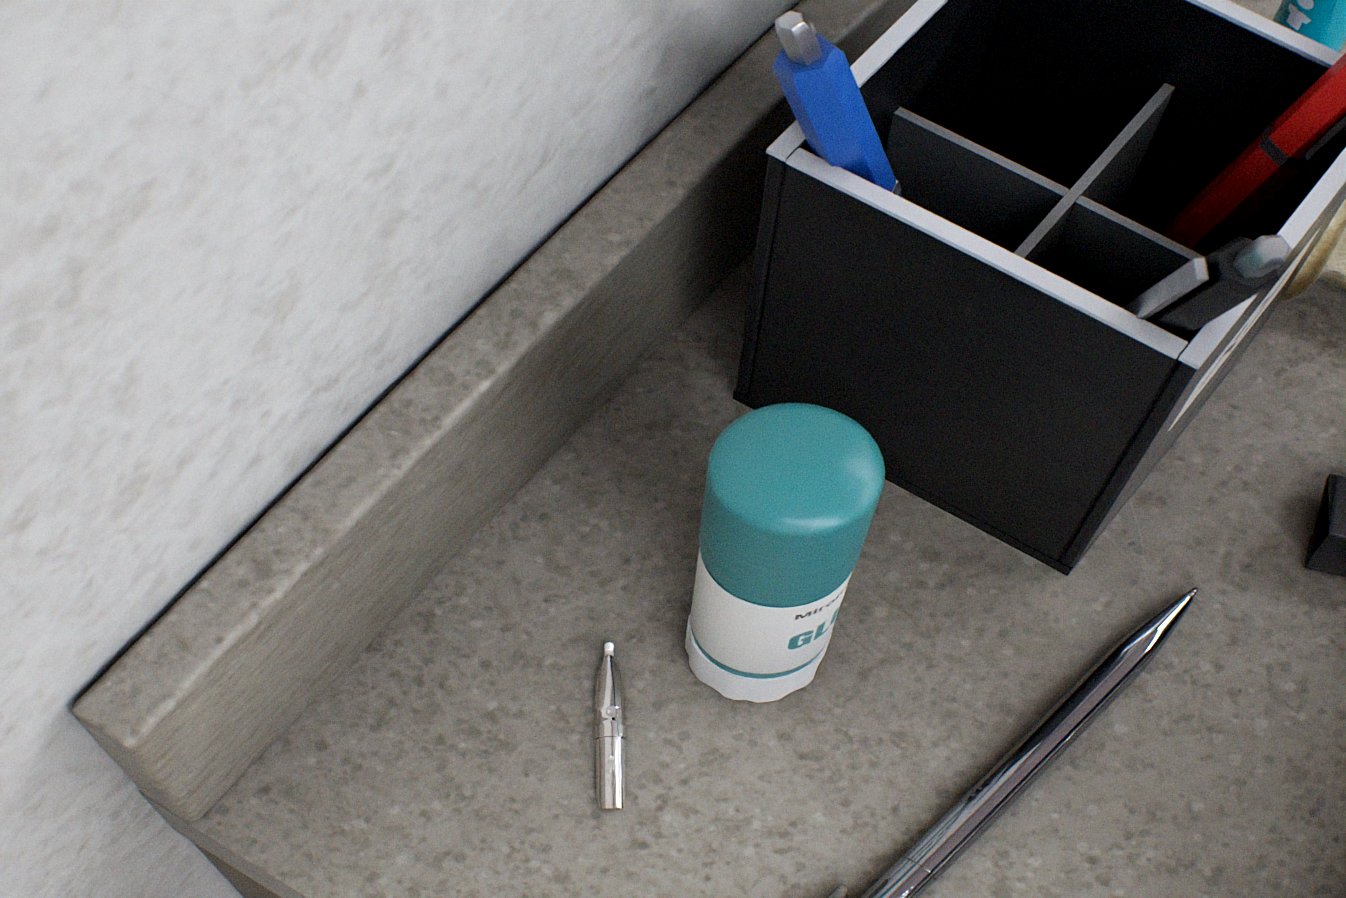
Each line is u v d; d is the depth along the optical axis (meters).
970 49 0.388
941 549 0.412
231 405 0.312
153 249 0.262
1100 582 0.409
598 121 0.361
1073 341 0.333
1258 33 0.351
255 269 0.290
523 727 0.392
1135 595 0.408
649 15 0.348
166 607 0.341
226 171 0.265
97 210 0.245
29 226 0.235
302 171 0.282
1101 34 0.376
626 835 0.383
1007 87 0.406
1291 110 0.352
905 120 0.372
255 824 0.381
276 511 0.347
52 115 0.224
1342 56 0.341
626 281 0.384
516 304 0.367
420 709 0.393
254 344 0.305
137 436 0.293
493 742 0.390
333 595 0.362
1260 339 0.437
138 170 0.247
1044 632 0.404
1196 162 0.393
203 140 0.255
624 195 0.378
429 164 0.315
